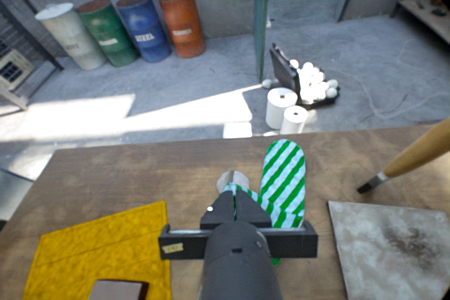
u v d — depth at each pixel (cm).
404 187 29.0
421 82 154.2
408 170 21.5
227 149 37.5
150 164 38.0
